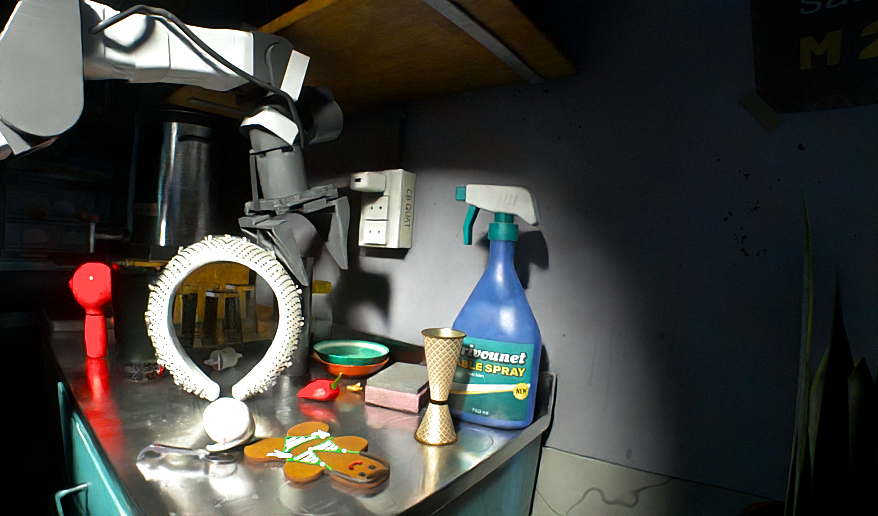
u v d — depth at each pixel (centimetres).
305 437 39.0
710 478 41.0
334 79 59.7
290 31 44.4
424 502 31.0
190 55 36.4
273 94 44.7
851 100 33.4
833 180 34.5
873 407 18.5
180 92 63.8
